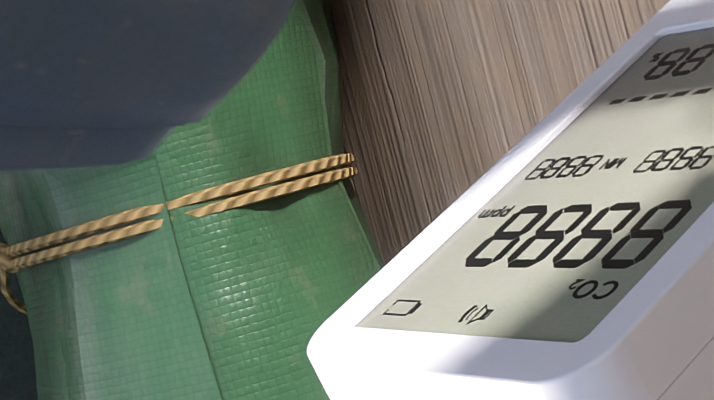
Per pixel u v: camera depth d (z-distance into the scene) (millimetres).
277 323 420
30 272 457
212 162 425
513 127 423
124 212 425
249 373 418
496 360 228
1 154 58
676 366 217
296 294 426
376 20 467
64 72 55
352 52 482
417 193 470
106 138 64
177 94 63
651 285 220
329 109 460
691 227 229
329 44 463
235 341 419
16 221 459
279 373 419
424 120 458
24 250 447
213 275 420
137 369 423
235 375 417
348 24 480
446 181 455
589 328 224
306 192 440
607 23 381
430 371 238
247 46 65
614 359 212
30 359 582
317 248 436
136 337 424
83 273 433
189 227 422
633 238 241
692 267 219
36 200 441
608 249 243
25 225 456
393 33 461
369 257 447
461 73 437
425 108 456
